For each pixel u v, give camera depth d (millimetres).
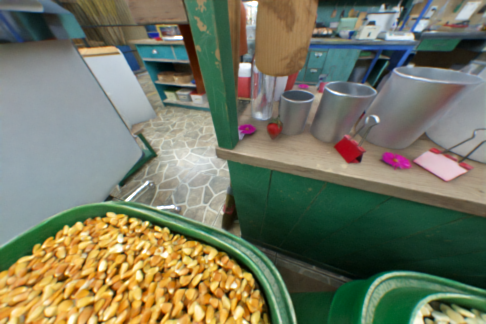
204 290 126
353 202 287
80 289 126
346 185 251
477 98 232
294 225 466
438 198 211
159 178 1217
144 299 124
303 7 181
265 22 198
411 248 343
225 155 298
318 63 2529
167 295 127
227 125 243
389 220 293
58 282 142
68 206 438
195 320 115
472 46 1916
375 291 139
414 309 108
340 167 247
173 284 130
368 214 300
